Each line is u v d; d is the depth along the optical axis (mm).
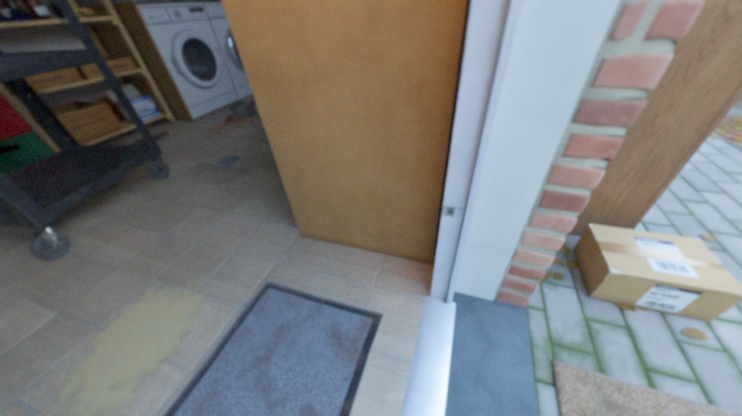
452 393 664
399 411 641
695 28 624
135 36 2009
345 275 967
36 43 1853
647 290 764
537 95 467
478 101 462
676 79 689
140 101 2149
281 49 653
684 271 750
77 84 1776
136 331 834
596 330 770
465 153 529
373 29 564
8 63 937
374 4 536
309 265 1012
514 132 517
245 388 690
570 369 688
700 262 770
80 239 1195
